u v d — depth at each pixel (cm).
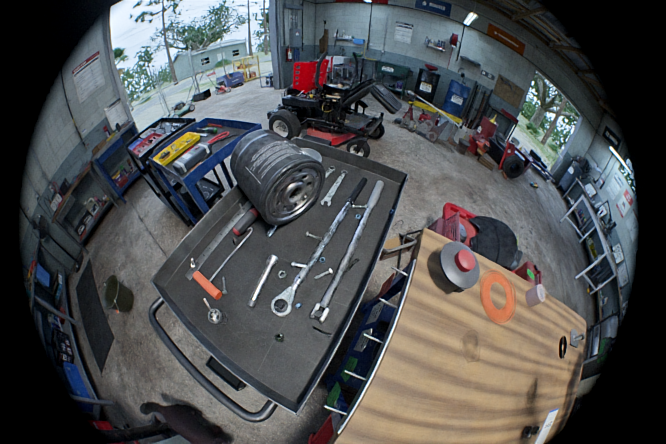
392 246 137.9
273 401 21.0
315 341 32.1
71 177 66.9
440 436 15.1
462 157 234.5
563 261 123.3
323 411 71.7
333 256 43.3
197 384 70.7
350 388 80.9
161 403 51.4
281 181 34.1
